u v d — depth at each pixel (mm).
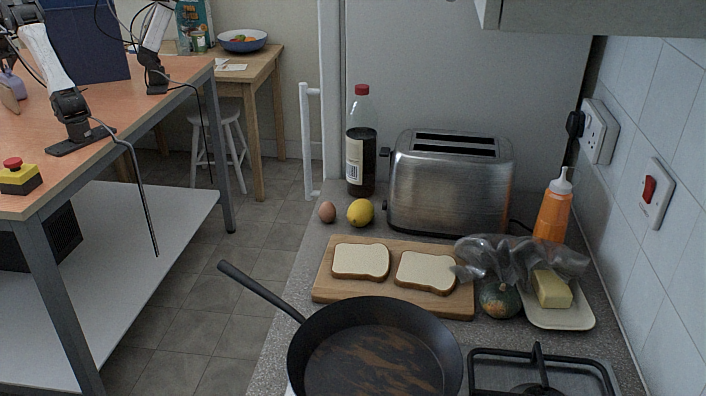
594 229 1085
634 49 946
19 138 1555
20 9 1421
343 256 1031
